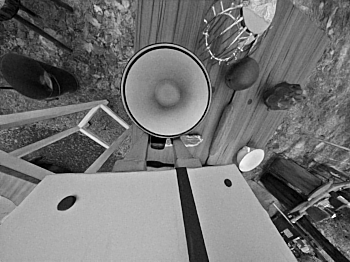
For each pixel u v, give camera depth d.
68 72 0.688
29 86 0.573
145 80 0.120
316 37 0.213
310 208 1.358
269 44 0.204
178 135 0.098
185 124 0.114
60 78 0.594
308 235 3.392
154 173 0.059
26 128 0.818
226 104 0.254
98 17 0.606
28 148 0.461
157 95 0.204
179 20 0.162
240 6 0.085
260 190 2.354
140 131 0.245
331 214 1.302
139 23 0.155
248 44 0.198
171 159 0.304
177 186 0.056
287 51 0.218
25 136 0.845
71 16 0.579
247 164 0.344
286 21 0.188
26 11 0.501
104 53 0.703
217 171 0.071
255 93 0.254
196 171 0.067
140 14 0.150
